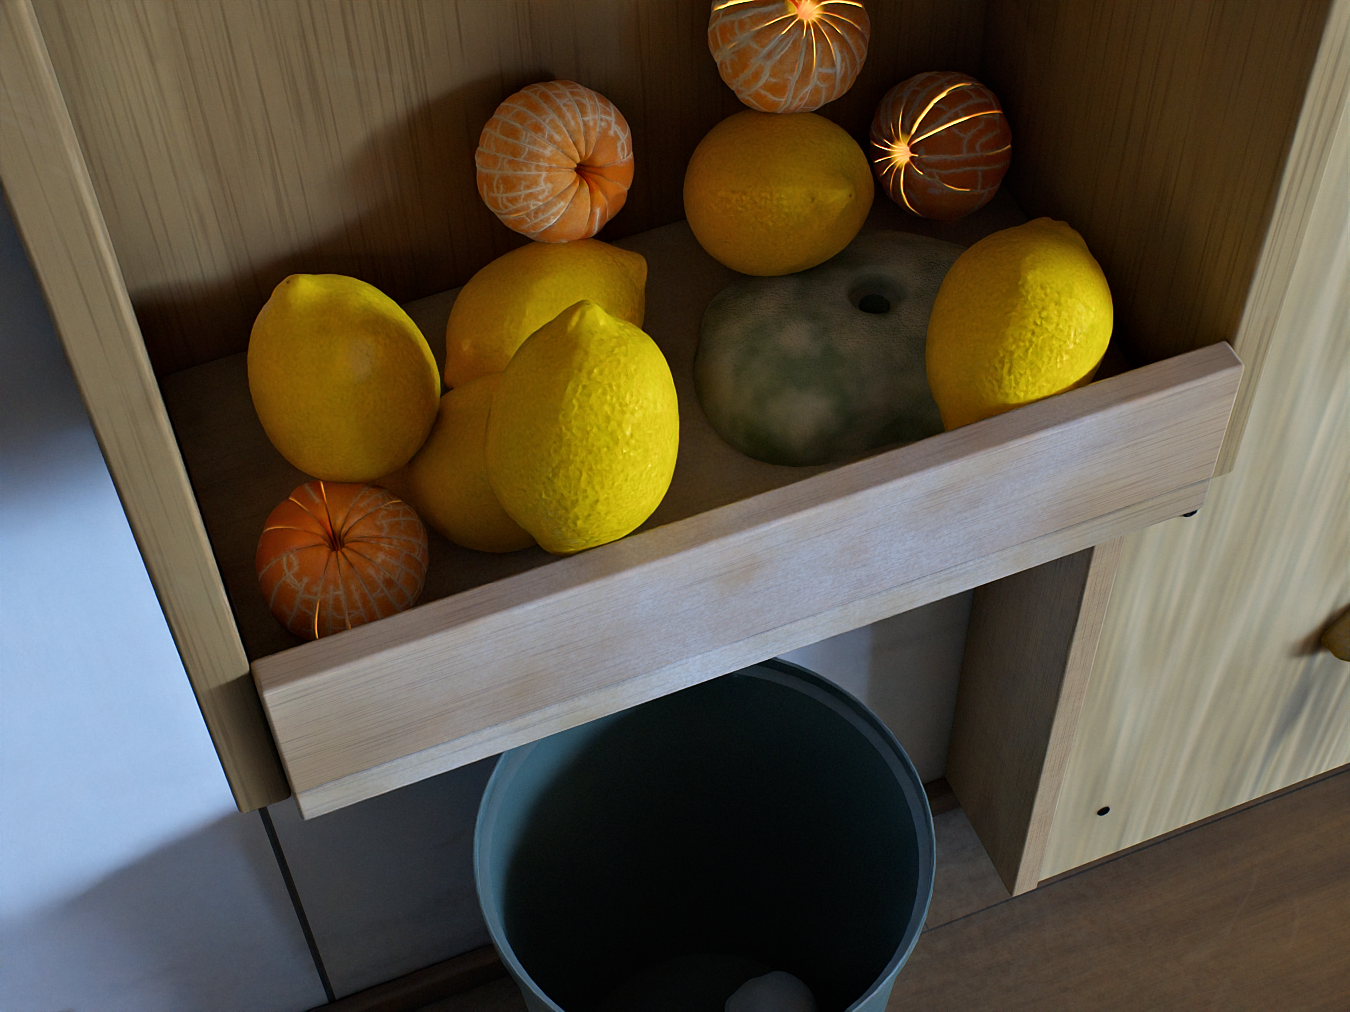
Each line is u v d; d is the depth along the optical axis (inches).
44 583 33.96
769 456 29.11
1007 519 27.74
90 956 43.18
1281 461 38.84
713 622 26.93
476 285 28.74
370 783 26.75
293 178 28.75
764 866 46.79
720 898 48.28
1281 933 50.31
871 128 31.52
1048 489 27.55
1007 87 31.42
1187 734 46.59
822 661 45.33
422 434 26.76
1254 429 37.58
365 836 43.69
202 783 39.97
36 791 38.16
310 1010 48.54
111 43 26.01
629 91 29.87
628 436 24.38
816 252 28.67
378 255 30.45
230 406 30.20
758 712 42.54
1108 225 29.65
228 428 29.95
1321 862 51.42
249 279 29.86
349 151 28.76
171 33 26.23
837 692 41.03
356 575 26.36
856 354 28.63
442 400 27.57
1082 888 51.16
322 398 25.64
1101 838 49.24
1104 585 39.55
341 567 26.32
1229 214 26.34
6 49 17.05
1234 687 45.64
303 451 26.23
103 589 34.62
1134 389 26.90
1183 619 42.23
